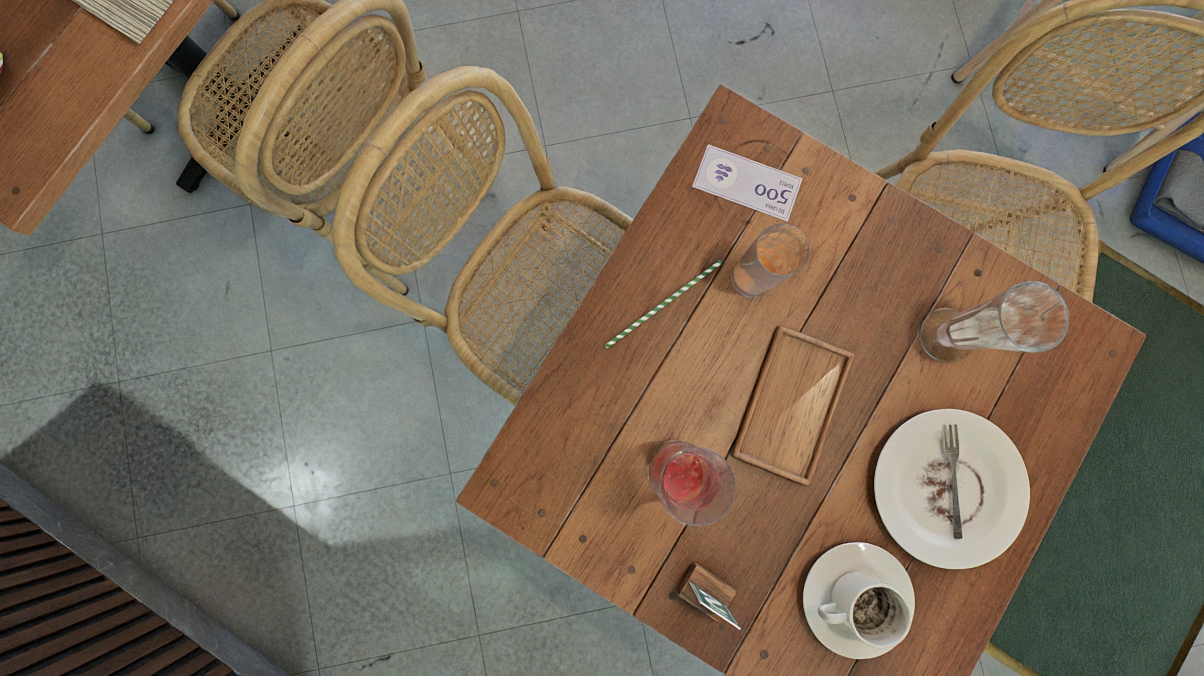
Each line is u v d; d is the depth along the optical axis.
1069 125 1.080
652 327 0.858
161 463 1.566
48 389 1.586
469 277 1.169
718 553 0.823
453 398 1.590
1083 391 0.851
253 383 1.592
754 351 0.855
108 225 1.637
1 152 0.882
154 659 1.294
